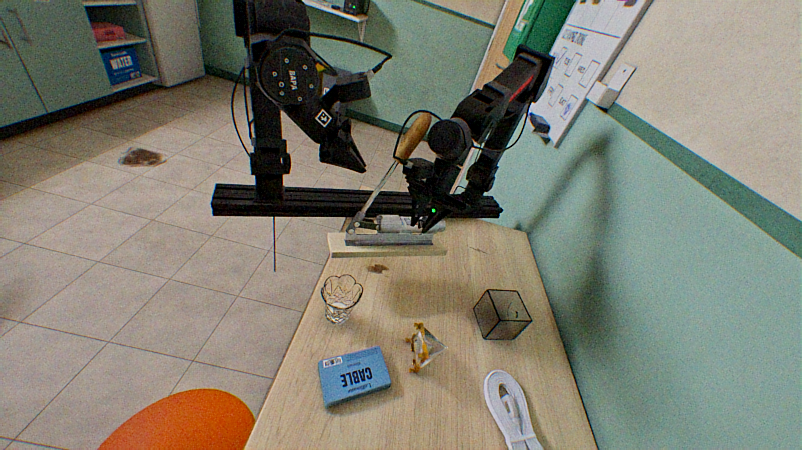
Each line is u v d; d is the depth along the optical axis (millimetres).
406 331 596
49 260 1228
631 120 670
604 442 520
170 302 1233
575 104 901
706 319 421
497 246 895
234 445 614
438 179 581
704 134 499
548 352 651
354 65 2845
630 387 502
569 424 543
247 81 3037
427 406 500
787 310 344
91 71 1925
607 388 544
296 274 1503
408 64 2792
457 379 549
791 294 345
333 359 499
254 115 600
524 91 709
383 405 483
